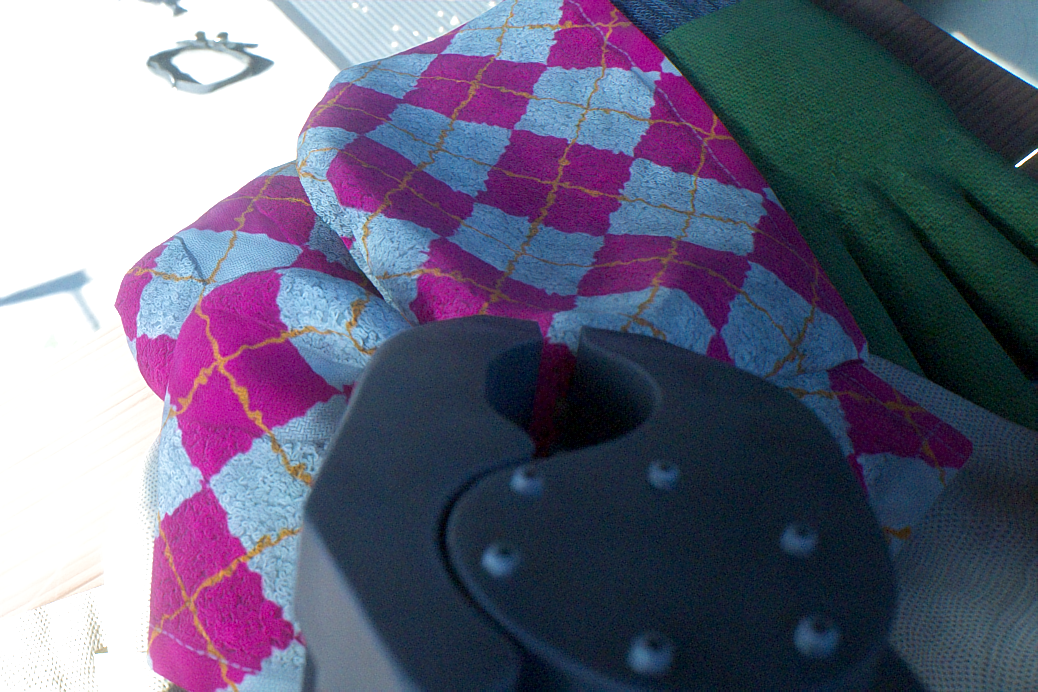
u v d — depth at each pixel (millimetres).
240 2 1612
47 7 1796
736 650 65
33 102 1665
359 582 80
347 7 1508
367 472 98
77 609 258
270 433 198
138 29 1669
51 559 275
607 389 134
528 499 91
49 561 275
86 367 307
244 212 274
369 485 96
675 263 200
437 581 79
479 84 292
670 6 275
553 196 249
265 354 208
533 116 274
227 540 196
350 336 199
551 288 211
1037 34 742
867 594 68
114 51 1660
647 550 80
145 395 294
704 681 62
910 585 177
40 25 1774
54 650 250
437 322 156
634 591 74
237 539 194
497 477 95
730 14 264
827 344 186
